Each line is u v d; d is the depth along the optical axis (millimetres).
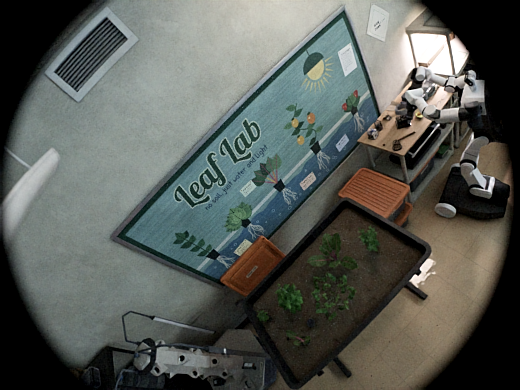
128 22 1024
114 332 1850
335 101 1865
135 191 1438
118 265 1601
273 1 1300
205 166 1579
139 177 1413
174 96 1304
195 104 1381
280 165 1889
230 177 1712
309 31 1499
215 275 2098
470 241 1861
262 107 1585
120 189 1387
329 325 1359
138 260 1665
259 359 2011
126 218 1477
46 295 1409
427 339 1664
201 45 1244
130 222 1496
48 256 1321
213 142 1530
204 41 1241
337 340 1283
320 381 1947
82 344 1737
